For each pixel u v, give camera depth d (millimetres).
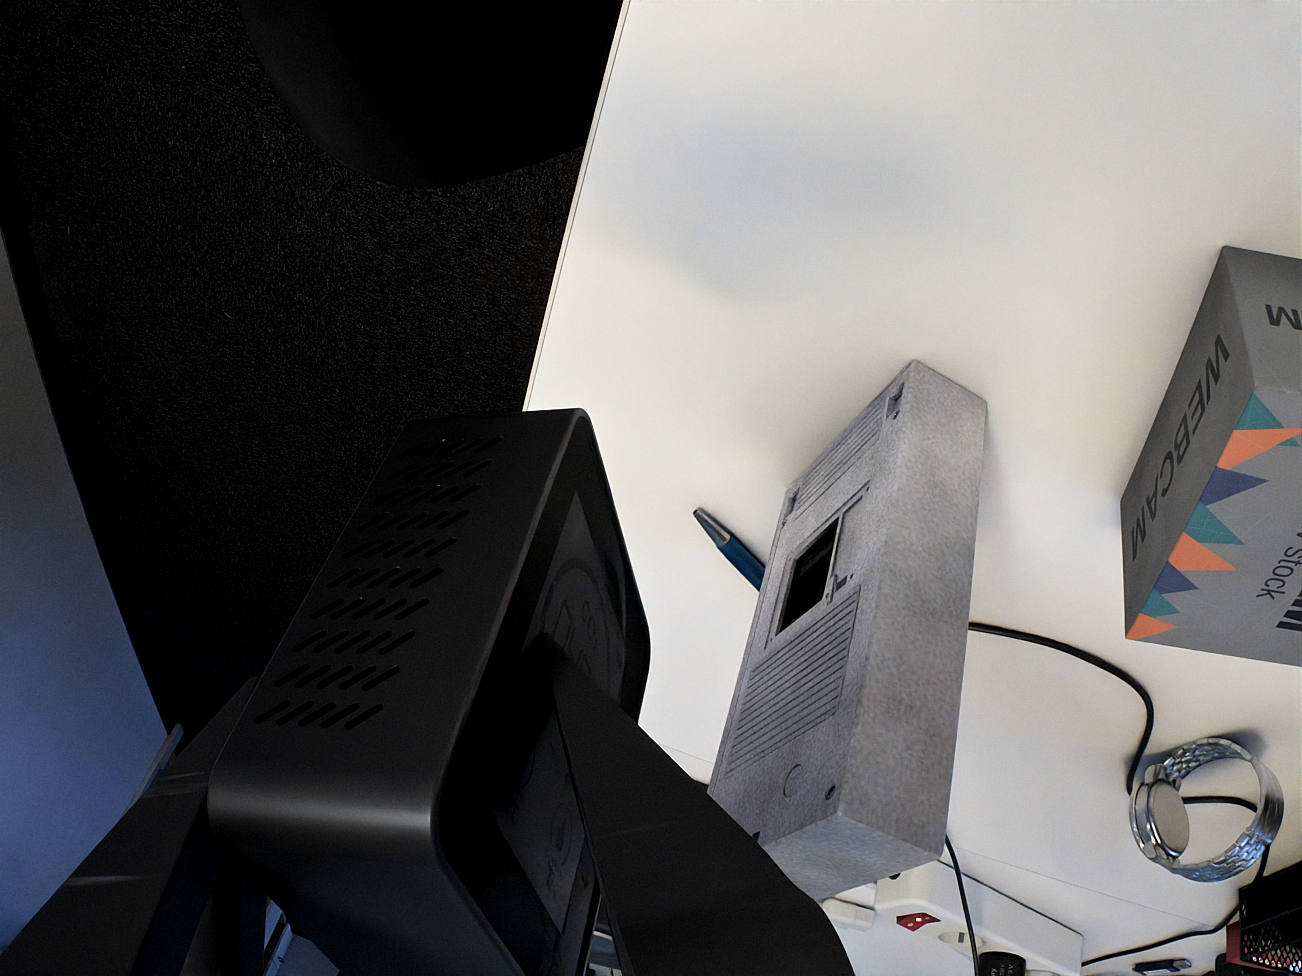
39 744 2414
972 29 269
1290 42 242
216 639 2750
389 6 268
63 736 2555
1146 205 294
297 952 6253
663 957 87
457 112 318
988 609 468
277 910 4982
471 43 308
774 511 456
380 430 1765
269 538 2191
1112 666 474
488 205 1318
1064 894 726
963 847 682
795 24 283
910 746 270
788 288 359
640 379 414
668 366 405
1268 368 255
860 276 346
